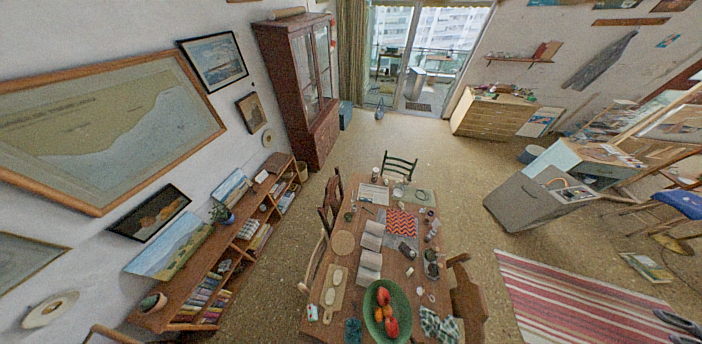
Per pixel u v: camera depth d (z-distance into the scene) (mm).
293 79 1715
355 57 3408
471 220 2218
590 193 1672
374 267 1137
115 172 917
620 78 2796
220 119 1352
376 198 1565
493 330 1537
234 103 1469
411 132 3556
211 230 1432
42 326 847
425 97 4716
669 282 1848
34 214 757
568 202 1598
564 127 3418
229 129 1471
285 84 1780
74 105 772
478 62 3061
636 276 1868
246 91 1561
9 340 787
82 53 778
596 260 1951
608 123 3120
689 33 2399
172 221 1214
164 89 1020
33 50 691
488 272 1827
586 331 1564
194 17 1109
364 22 2973
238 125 1548
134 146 957
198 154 1276
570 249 2017
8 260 731
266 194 1712
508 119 2997
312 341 975
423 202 1547
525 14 2573
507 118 2990
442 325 982
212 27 1212
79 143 803
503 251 1973
